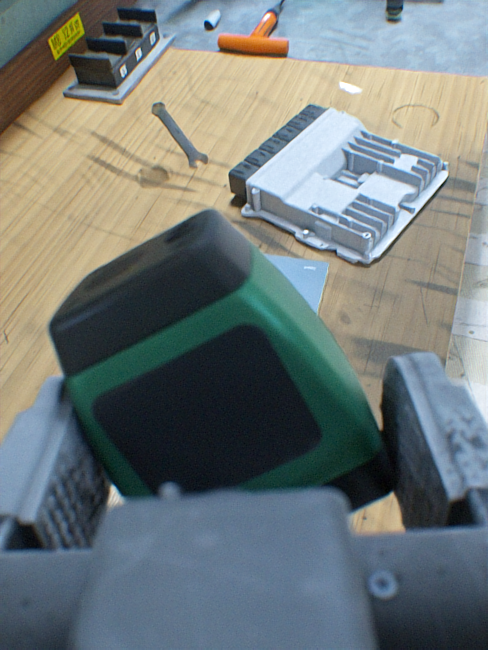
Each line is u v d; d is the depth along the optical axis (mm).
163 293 113
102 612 59
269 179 684
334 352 133
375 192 682
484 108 807
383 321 589
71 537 120
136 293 113
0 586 85
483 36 933
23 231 727
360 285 622
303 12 1042
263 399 122
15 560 89
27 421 124
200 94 896
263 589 60
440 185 704
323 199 662
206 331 116
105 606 59
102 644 56
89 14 1006
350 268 639
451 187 709
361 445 129
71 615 81
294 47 964
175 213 723
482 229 1909
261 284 119
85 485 133
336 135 728
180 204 733
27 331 622
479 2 1008
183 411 123
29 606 82
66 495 120
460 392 123
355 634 56
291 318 120
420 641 75
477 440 111
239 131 824
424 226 670
